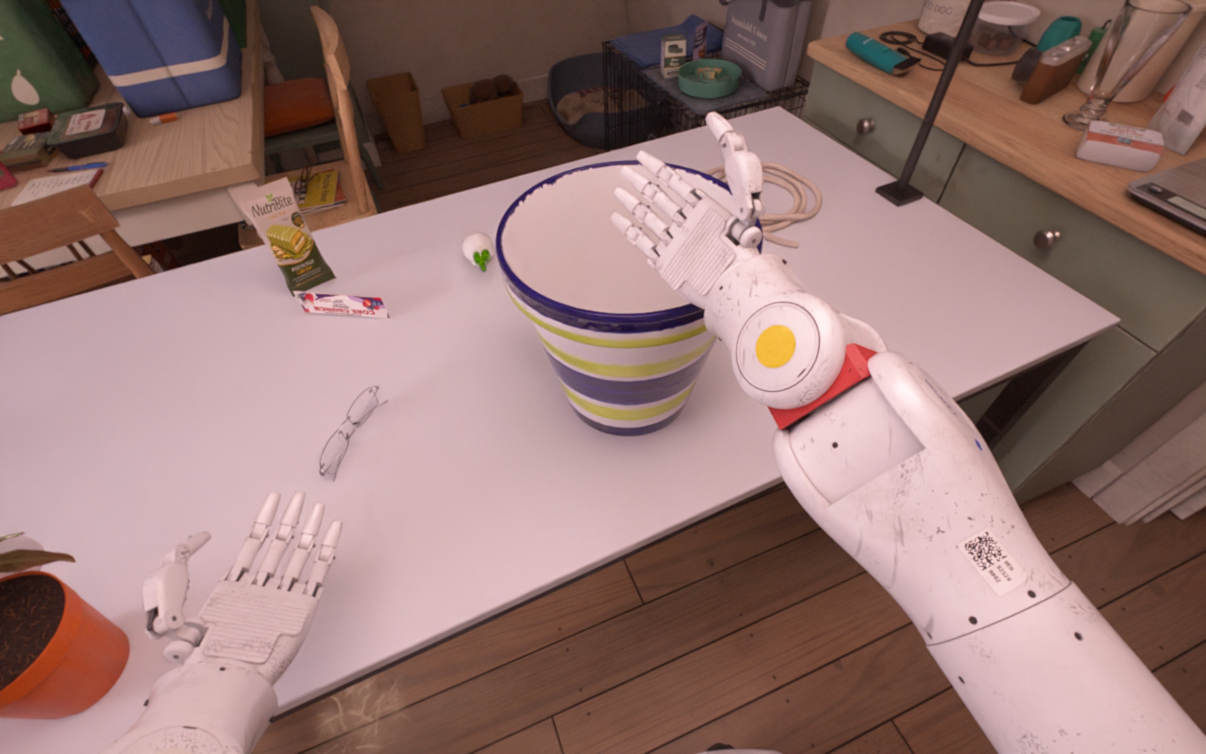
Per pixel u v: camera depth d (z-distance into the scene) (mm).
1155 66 1006
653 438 725
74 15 1274
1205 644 1214
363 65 2746
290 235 876
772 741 1135
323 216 1661
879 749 1118
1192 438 1194
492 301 916
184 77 1424
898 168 1226
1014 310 847
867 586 1327
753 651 1246
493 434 741
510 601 600
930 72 1184
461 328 877
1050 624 263
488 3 2760
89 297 971
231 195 1320
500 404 774
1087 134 928
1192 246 782
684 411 751
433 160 2769
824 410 355
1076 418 1031
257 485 707
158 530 672
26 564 527
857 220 1015
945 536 291
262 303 939
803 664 1225
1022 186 992
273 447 744
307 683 554
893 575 310
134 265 1095
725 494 668
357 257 1011
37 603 507
